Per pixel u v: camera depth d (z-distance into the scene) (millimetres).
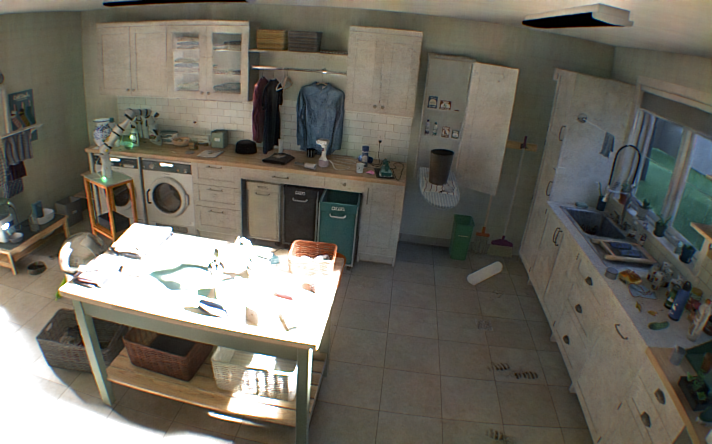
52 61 4068
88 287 2057
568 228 3216
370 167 4237
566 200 3753
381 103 3972
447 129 4236
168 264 2341
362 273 4147
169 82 4190
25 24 3542
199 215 4408
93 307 2071
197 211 4393
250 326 1923
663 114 2840
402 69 3828
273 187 4223
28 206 4068
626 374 2067
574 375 2709
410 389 2785
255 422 2437
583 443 2329
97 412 2320
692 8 991
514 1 1946
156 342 2592
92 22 4366
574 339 2844
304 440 2190
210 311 1951
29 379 2439
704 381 1574
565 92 3583
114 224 3929
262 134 4359
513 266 4462
